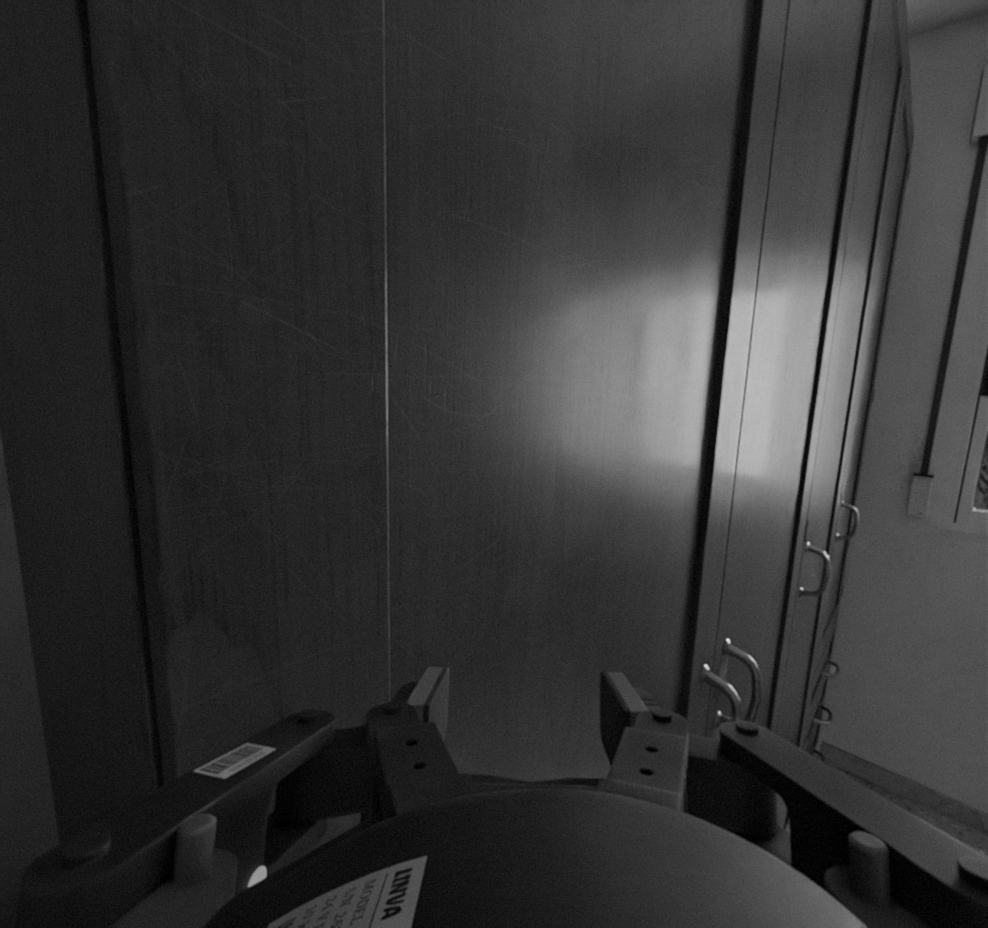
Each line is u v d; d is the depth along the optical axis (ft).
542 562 0.880
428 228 0.592
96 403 0.467
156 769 0.476
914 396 5.151
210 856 0.238
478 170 0.640
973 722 5.110
